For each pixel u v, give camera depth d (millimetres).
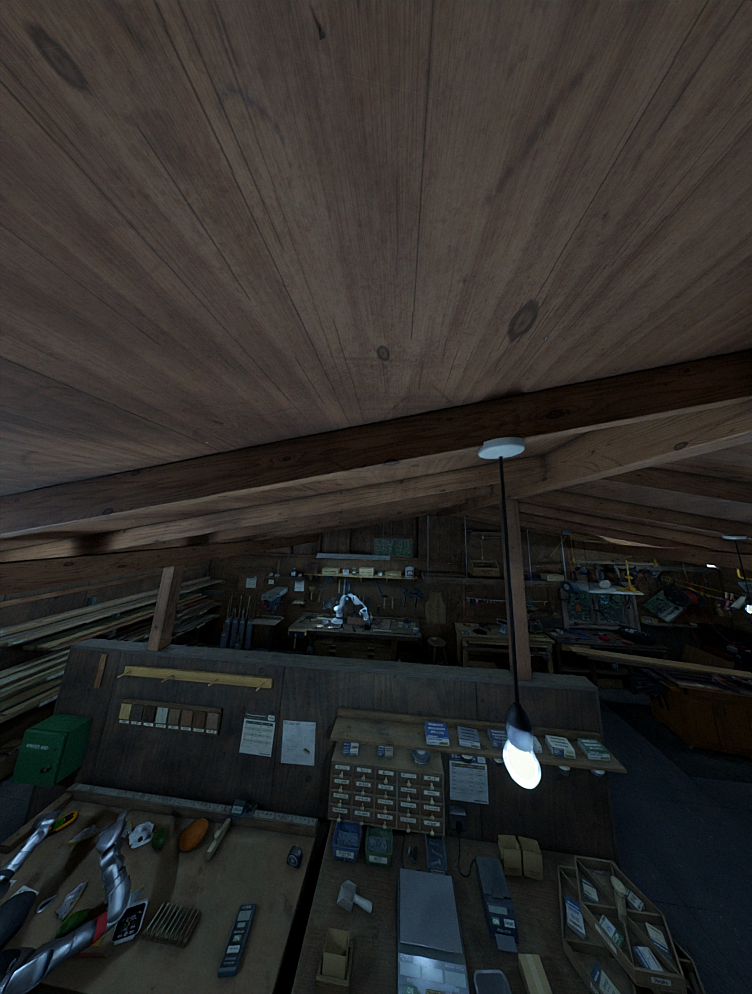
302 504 1171
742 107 151
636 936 842
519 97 133
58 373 259
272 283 206
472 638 3516
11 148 123
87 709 1505
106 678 1532
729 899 1426
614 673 3333
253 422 422
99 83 111
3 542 1068
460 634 3578
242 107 122
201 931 920
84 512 525
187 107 120
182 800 1315
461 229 190
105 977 823
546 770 1226
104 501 525
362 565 4334
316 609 4234
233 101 120
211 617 4173
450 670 1399
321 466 492
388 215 174
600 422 455
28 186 136
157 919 935
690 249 238
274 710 1402
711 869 1551
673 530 2164
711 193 194
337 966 810
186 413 365
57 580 1085
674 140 160
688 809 1886
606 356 401
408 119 134
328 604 3778
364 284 220
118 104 116
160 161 135
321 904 983
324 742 1345
